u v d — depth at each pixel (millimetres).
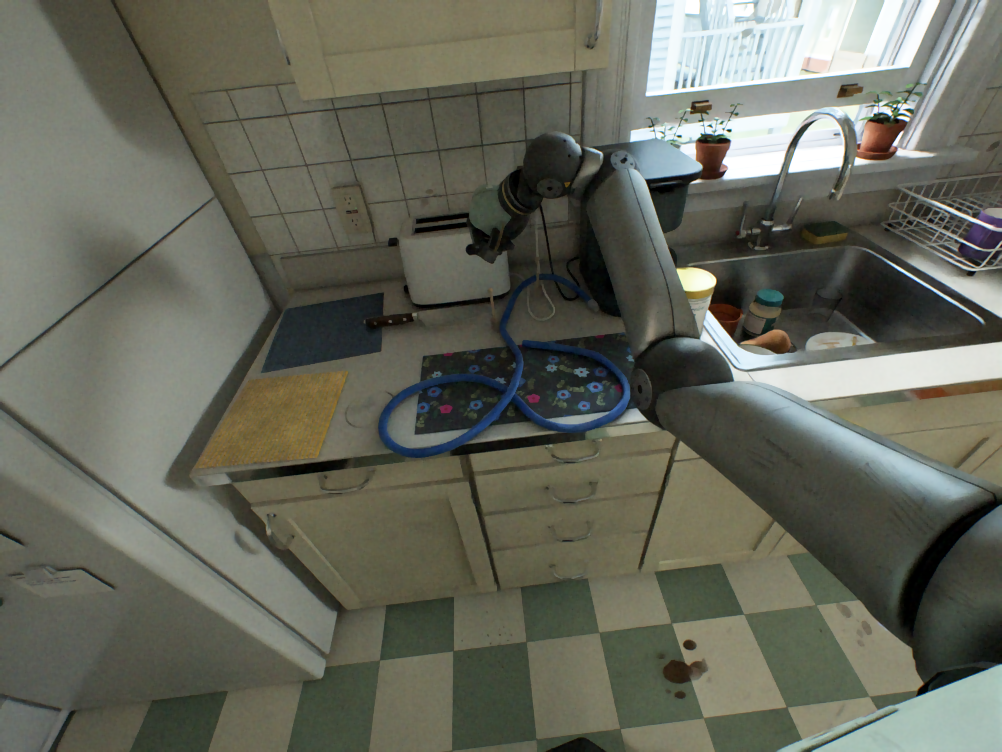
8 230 559
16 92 589
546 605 1368
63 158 645
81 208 664
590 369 863
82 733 1214
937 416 899
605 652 1258
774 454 279
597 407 784
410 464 849
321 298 1172
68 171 650
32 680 1023
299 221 1103
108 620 837
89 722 1232
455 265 1008
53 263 612
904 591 201
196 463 764
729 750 1078
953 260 1059
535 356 908
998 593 165
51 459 579
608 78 942
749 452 297
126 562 695
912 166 1084
